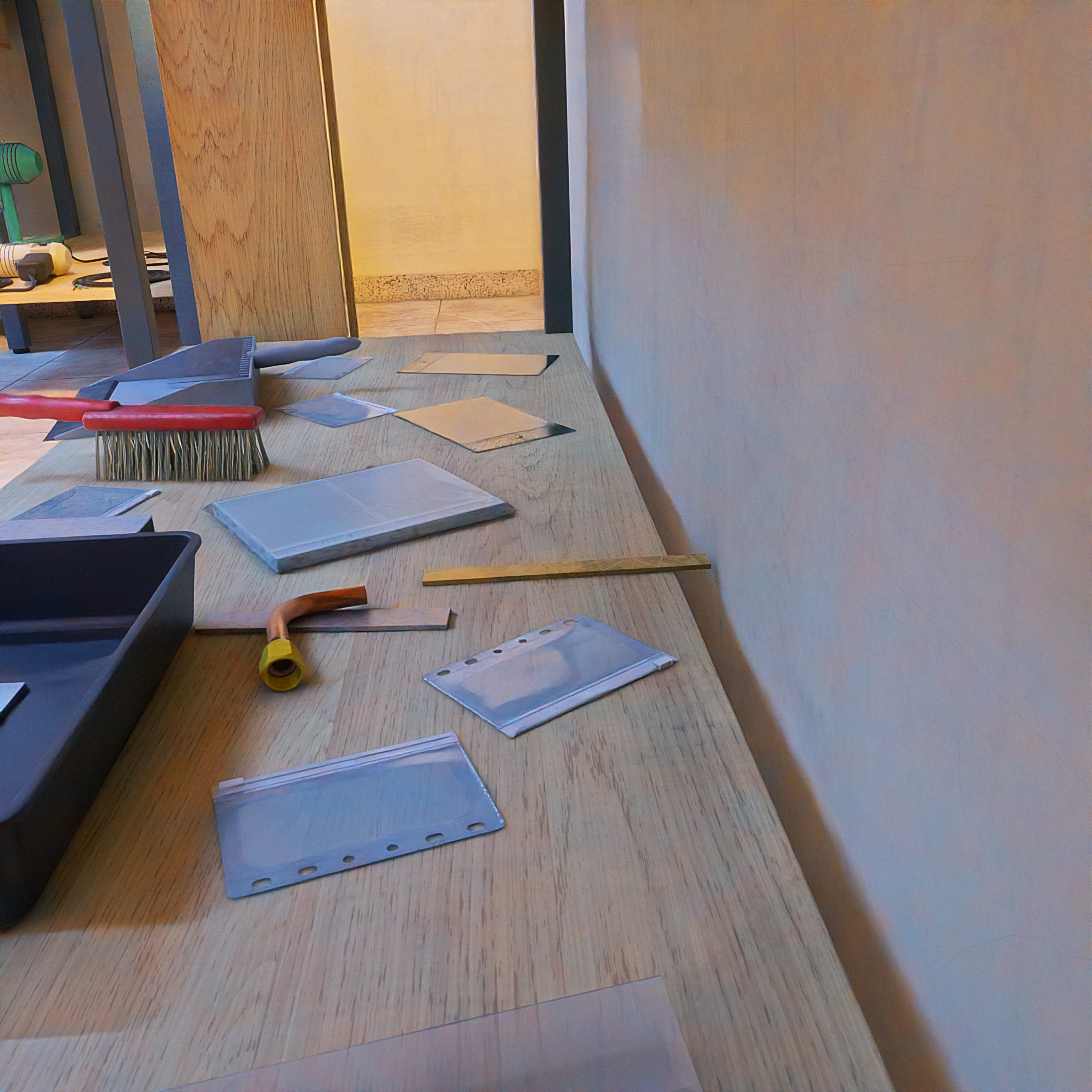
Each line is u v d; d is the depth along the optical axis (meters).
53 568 0.674
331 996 0.393
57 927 0.432
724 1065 0.358
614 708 0.574
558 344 1.471
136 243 1.473
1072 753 0.285
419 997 0.391
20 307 2.489
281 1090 0.355
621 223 1.165
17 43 2.738
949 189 0.341
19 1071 0.366
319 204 1.518
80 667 0.631
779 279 0.546
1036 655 0.301
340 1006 0.388
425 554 0.785
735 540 0.682
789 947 0.407
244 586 0.742
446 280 3.018
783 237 0.534
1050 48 0.276
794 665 0.557
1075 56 0.265
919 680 0.388
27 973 0.409
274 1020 0.383
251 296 1.560
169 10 1.417
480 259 3.007
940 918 0.381
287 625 0.673
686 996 0.387
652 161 0.930
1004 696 0.322
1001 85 0.303
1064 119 0.272
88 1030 0.382
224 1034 0.378
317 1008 0.388
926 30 0.352
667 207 0.867
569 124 1.768
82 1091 0.358
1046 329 0.286
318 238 1.535
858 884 0.472
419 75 2.822
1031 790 0.309
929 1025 0.397
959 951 0.366
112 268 1.475
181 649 0.656
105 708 0.509
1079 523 0.275
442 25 2.781
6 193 2.187
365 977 0.401
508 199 2.952
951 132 0.337
